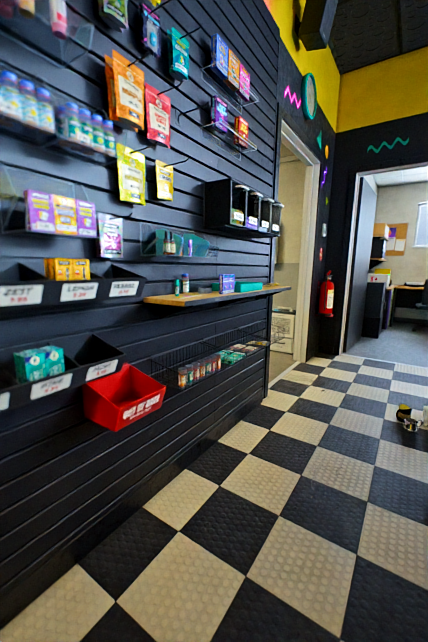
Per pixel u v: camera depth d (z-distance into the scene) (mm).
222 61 1224
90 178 908
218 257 1548
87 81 865
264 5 1638
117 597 924
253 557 1057
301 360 3274
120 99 877
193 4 1185
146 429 1245
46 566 932
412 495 1356
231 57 1341
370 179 4827
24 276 757
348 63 2939
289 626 855
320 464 1564
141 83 939
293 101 2170
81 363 952
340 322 3459
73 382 777
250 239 1821
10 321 770
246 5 1493
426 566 1032
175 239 1103
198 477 1456
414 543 1119
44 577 931
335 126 3174
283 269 3765
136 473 1226
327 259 3448
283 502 1307
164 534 1143
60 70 800
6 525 821
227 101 1448
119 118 895
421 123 2792
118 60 862
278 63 1854
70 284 723
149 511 1250
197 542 1112
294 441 1769
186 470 1505
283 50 1939
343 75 3086
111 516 1134
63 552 977
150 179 1107
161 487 1369
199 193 1356
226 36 1394
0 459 803
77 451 981
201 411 1585
